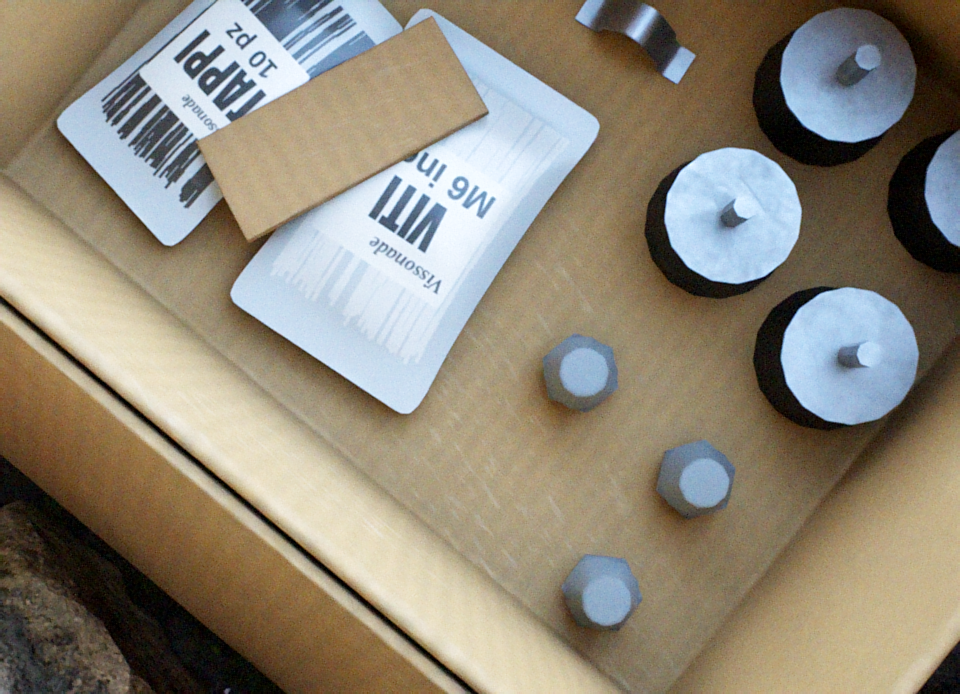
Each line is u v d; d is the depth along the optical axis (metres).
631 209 0.470
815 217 0.470
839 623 0.364
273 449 0.365
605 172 0.471
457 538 0.467
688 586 0.466
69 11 0.429
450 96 0.450
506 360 0.469
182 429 0.307
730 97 0.471
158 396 0.310
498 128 0.456
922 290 0.469
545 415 0.468
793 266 0.469
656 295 0.469
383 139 0.448
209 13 0.459
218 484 0.311
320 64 0.459
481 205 0.452
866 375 0.436
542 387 0.469
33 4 0.406
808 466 0.467
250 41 0.456
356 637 0.320
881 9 0.454
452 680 0.309
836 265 0.469
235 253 0.471
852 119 0.439
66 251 0.412
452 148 0.452
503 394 0.469
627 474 0.467
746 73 0.472
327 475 0.395
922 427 0.426
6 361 0.333
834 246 0.469
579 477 0.467
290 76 0.457
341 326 0.457
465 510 0.467
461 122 0.448
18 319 0.312
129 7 0.465
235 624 0.387
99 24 0.455
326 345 0.459
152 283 0.471
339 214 0.452
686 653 0.465
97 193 0.472
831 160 0.463
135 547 0.394
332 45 0.460
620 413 0.468
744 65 0.472
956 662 0.475
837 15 0.440
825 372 0.436
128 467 0.335
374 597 0.305
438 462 0.468
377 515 0.398
